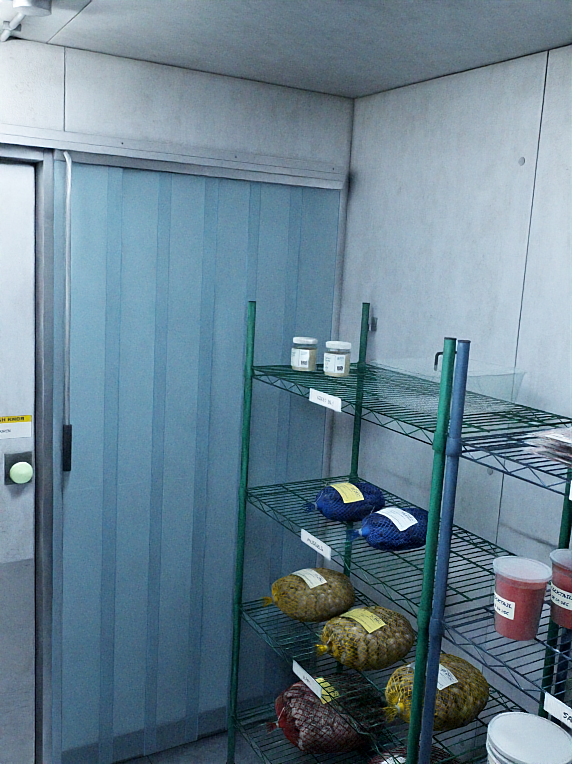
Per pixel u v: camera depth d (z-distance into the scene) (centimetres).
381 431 254.1
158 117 228.1
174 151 225.8
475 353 214.3
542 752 155.2
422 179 231.5
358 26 178.2
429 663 162.1
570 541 187.8
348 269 267.7
